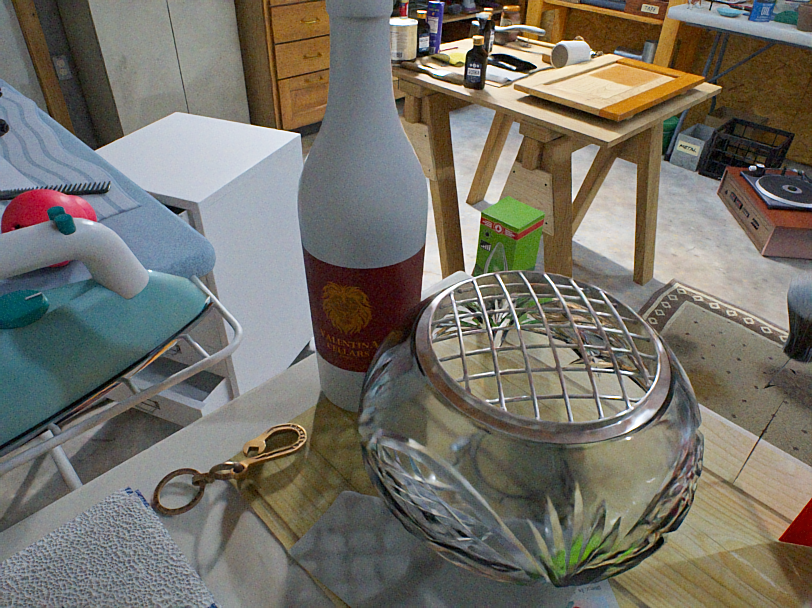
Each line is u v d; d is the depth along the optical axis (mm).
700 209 2654
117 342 460
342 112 308
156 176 1206
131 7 2359
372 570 331
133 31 2407
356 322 368
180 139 1368
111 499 346
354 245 331
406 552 339
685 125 3456
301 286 1626
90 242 424
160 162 1262
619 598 323
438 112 1814
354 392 410
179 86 2656
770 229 2304
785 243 2290
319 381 454
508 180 1660
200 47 2642
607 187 2804
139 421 1554
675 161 3039
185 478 379
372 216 322
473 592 322
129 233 624
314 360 473
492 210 458
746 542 352
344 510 358
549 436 249
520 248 454
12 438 412
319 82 2977
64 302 434
